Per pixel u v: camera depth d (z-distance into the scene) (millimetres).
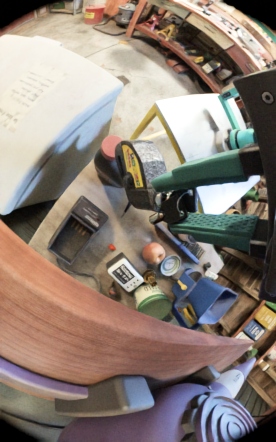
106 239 461
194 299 469
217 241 84
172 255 522
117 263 434
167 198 117
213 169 60
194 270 608
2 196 281
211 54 639
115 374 61
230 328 870
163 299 436
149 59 880
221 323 971
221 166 56
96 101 293
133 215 466
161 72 968
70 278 54
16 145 259
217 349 102
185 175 76
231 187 598
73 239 402
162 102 414
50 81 224
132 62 862
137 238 490
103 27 518
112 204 439
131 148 120
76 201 391
